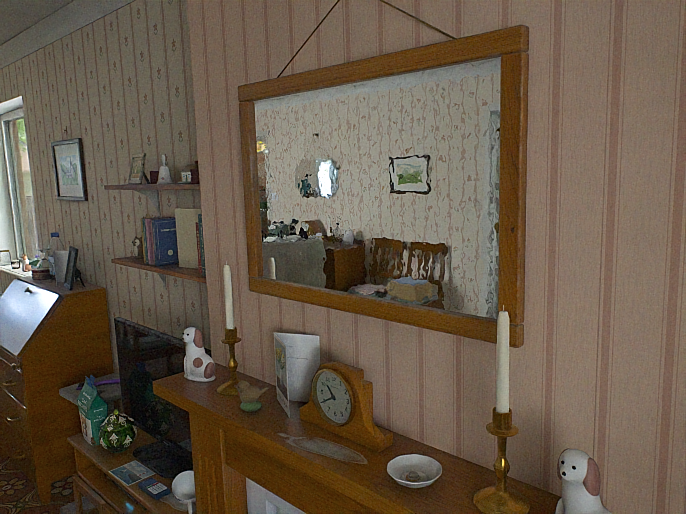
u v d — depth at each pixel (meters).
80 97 2.859
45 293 2.854
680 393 0.803
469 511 0.920
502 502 0.913
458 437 1.089
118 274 2.815
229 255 1.561
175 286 2.420
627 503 0.876
